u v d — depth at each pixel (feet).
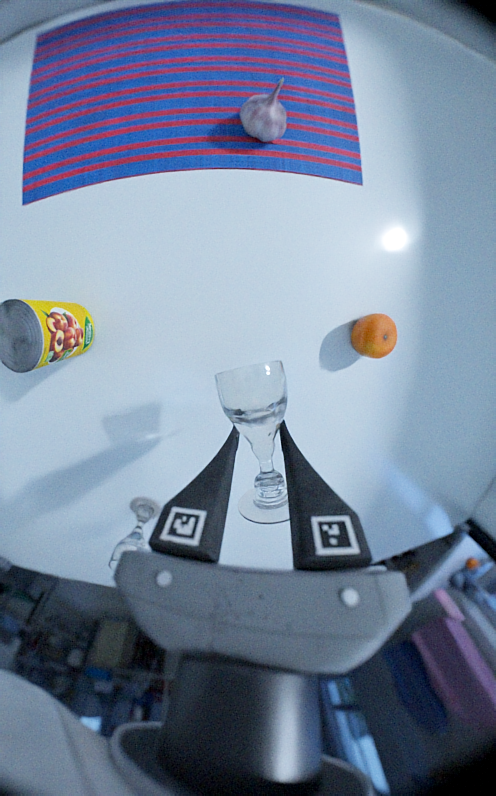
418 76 0.385
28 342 0.540
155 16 0.329
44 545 1.437
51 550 1.459
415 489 1.243
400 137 0.536
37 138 0.528
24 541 1.444
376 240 0.724
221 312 0.841
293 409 0.987
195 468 1.094
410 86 0.418
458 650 1.770
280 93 0.503
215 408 0.979
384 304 0.819
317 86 0.477
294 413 0.994
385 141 0.554
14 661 8.057
